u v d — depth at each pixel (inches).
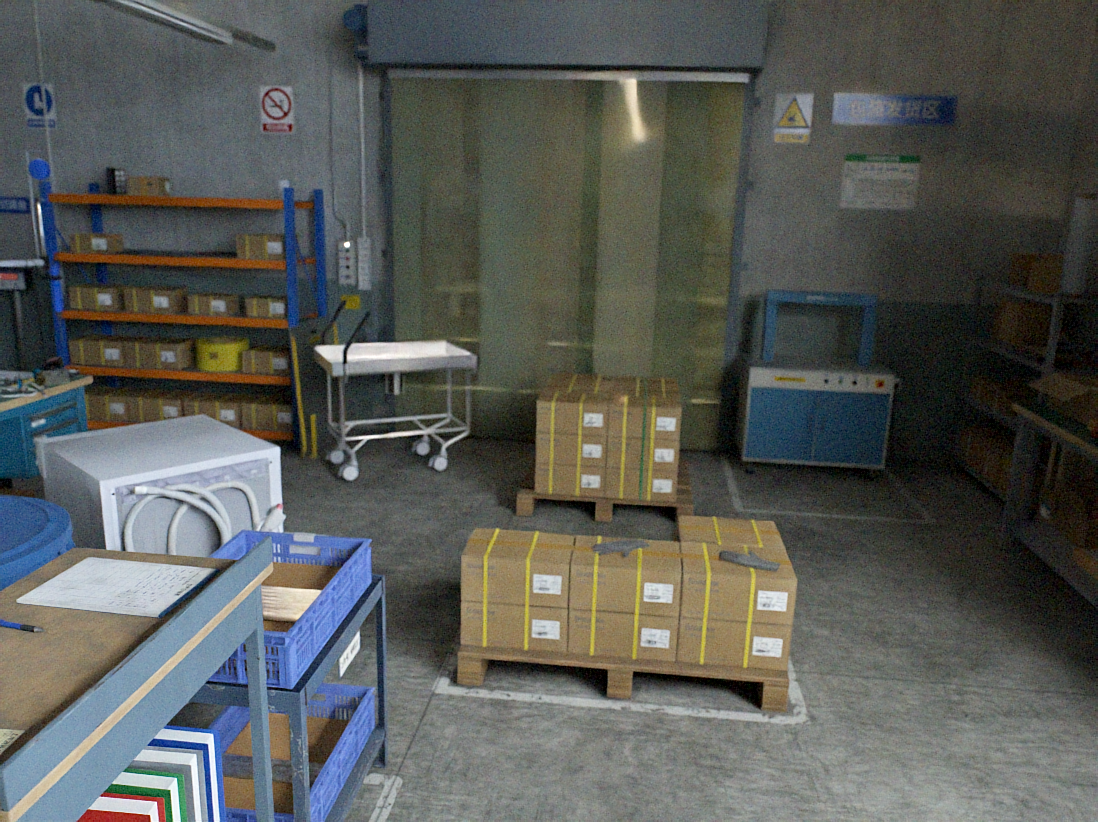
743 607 121.56
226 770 94.94
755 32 213.36
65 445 119.54
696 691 126.68
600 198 240.66
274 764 96.17
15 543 87.92
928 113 227.35
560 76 229.13
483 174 243.21
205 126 250.06
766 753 112.67
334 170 247.82
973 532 193.26
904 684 130.09
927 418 245.94
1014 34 220.88
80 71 250.48
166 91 248.99
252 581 69.71
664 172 237.30
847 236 236.98
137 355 243.55
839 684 129.61
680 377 248.36
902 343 241.92
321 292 253.38
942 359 241.69
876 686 129.33
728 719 119.95
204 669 64.05
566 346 250.05
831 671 133.21
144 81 249.04
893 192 232.86
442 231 247.59
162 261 234.41
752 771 108.98
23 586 67.55
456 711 120.02
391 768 107.59
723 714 121.11
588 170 239.47
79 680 54.83
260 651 73.75
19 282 261.78
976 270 235.20
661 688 127.21
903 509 207.00
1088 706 125.50
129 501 108.48
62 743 46.90
